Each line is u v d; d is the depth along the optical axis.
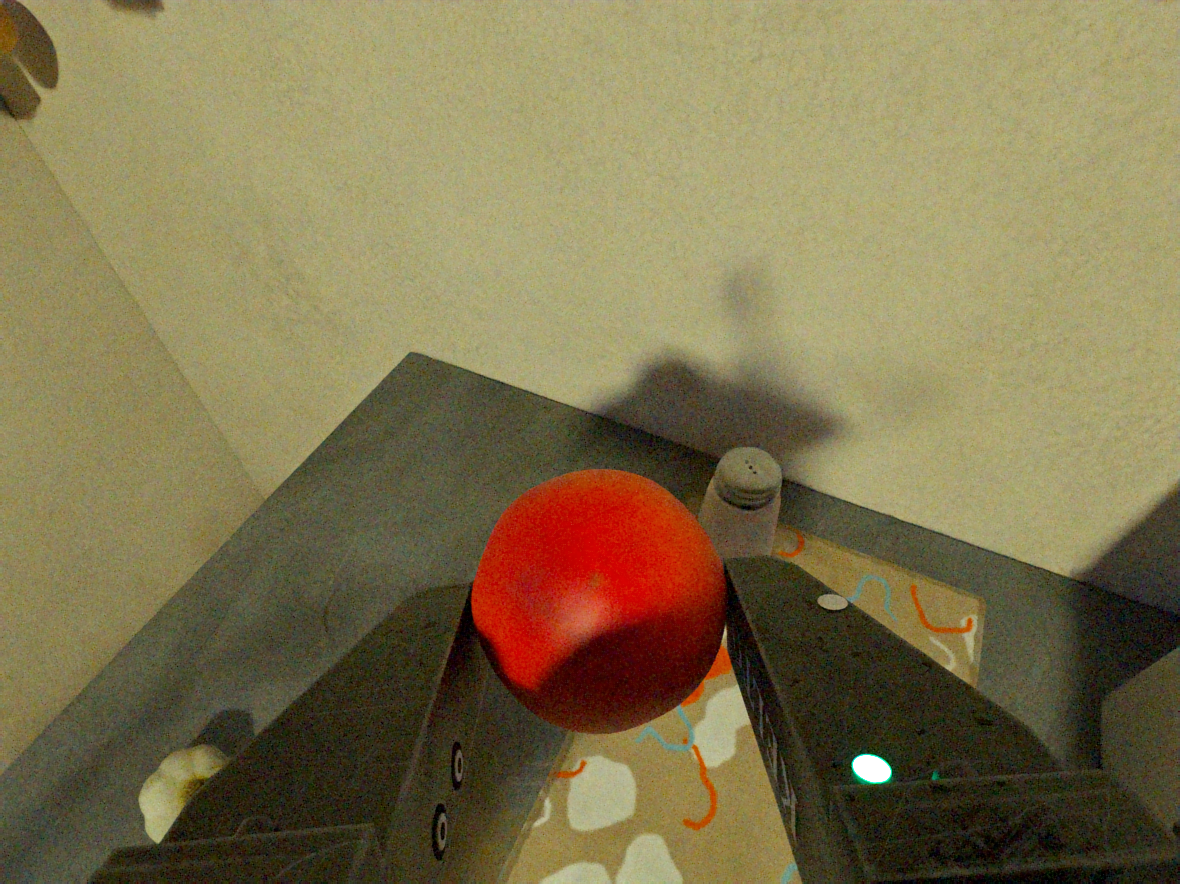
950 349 0.395
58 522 0.862
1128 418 0.375
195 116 0.556
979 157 0.319
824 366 0.444
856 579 0.472
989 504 0.462
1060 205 0.318
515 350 0.580
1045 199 0.319
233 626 0.462
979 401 0.410
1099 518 0.429
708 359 0.486
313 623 0.462
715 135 0.370
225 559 0.497
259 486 1.154
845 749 0.097
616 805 0.382
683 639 0.129
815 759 0.096
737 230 0.404
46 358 0.786
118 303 0.842
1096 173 0.302
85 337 0.819
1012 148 0.310
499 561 0.135
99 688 0.435
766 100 0.345
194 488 1.041
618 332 0.509
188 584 0.484
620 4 0.344
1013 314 0.364
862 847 0.075
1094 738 0.399
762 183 0.377
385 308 0.623
